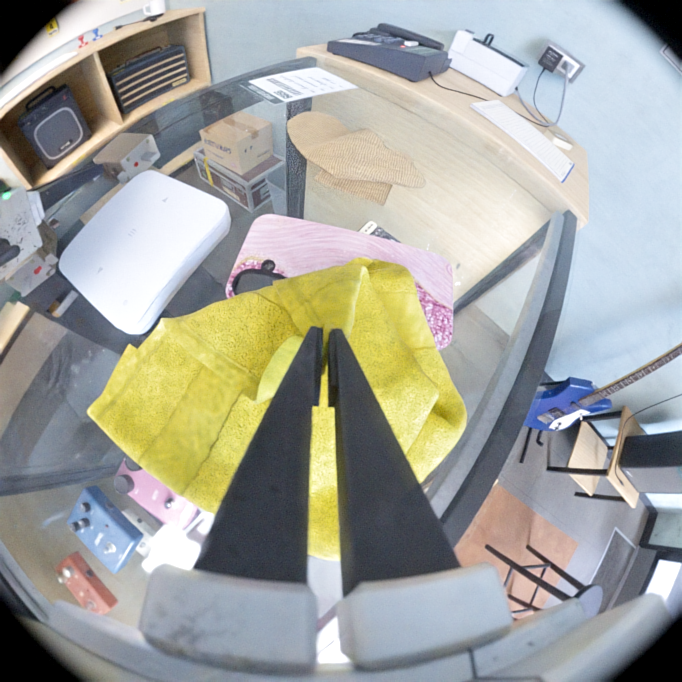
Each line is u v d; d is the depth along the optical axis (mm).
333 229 185
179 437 133
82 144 719
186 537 691
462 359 1249
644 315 614
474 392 1207
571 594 899
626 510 1134
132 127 222
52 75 311
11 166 412
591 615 419
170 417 136
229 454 130
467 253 528
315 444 123
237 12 575
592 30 191
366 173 206
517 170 327
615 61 214
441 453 142
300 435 51
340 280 130
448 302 182
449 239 532
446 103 325
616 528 1077
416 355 156
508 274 465
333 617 125
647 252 491
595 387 759
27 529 234
